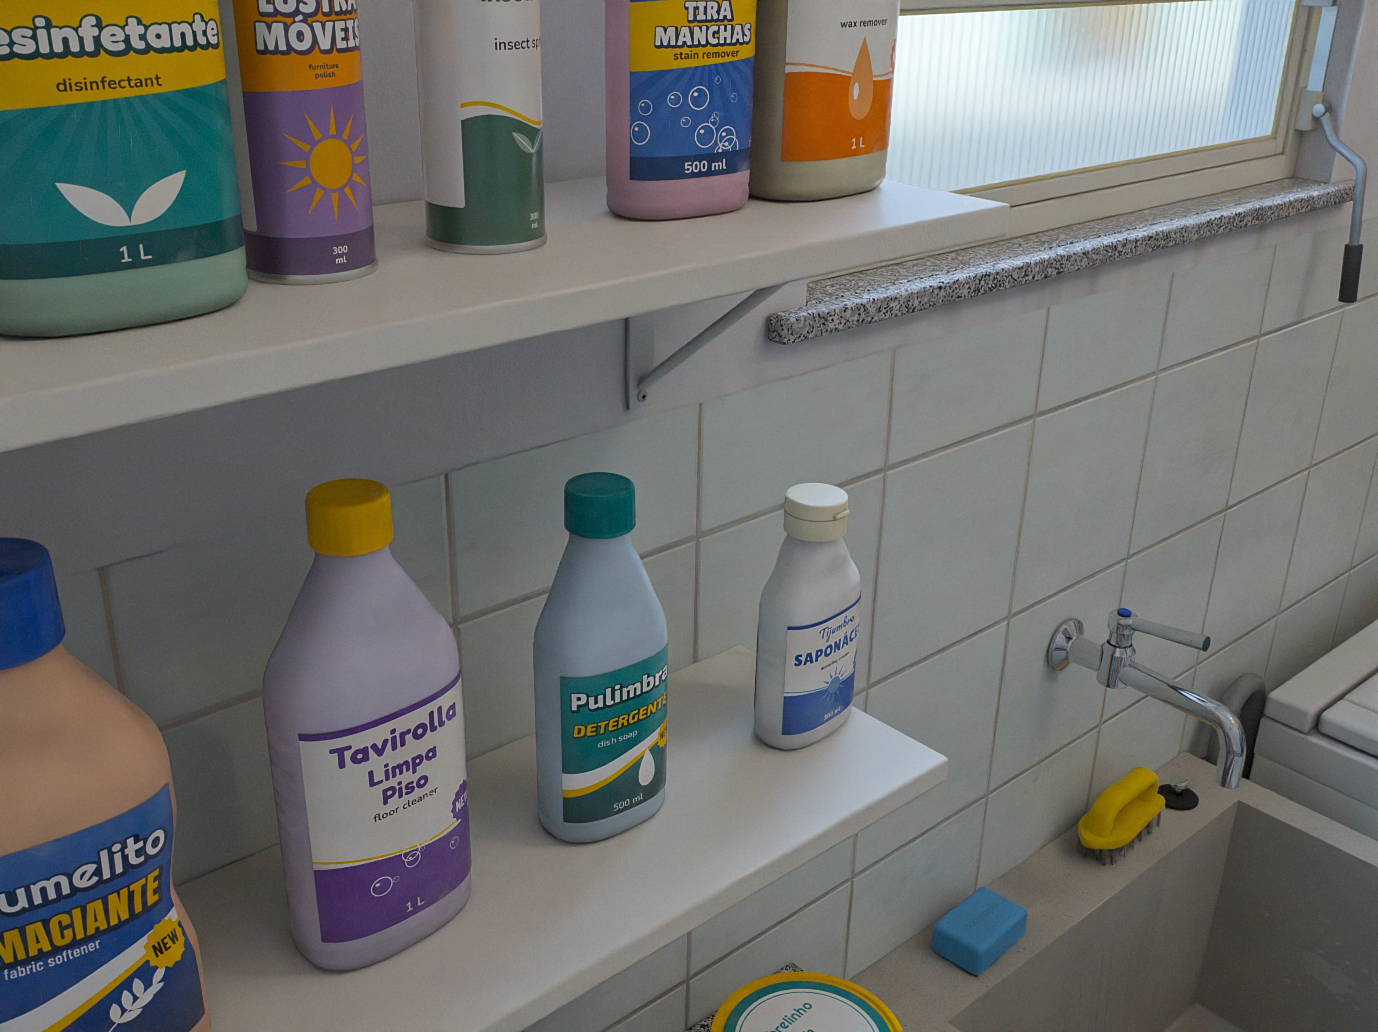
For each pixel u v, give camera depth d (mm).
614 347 864
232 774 772
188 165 497
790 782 872
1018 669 1338
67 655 567
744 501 991
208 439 701
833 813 843
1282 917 1581
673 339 896
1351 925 1518
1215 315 1380
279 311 531
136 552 694
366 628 651
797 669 876
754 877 794
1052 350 1200
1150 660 1533
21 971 576
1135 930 1499
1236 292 1395
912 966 1323
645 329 869
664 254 630
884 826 1263
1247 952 1629
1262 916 1601
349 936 698
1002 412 1178
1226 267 1364
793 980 1093
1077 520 1324
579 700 767
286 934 736
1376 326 1664
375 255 593
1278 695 1635
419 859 708
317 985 701
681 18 658
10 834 549
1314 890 1541
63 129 465
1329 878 1523
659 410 908
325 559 644
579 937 738
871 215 720
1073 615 1379
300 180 551
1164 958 1586
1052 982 1392
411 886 710
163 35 476
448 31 586
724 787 866
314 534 639
